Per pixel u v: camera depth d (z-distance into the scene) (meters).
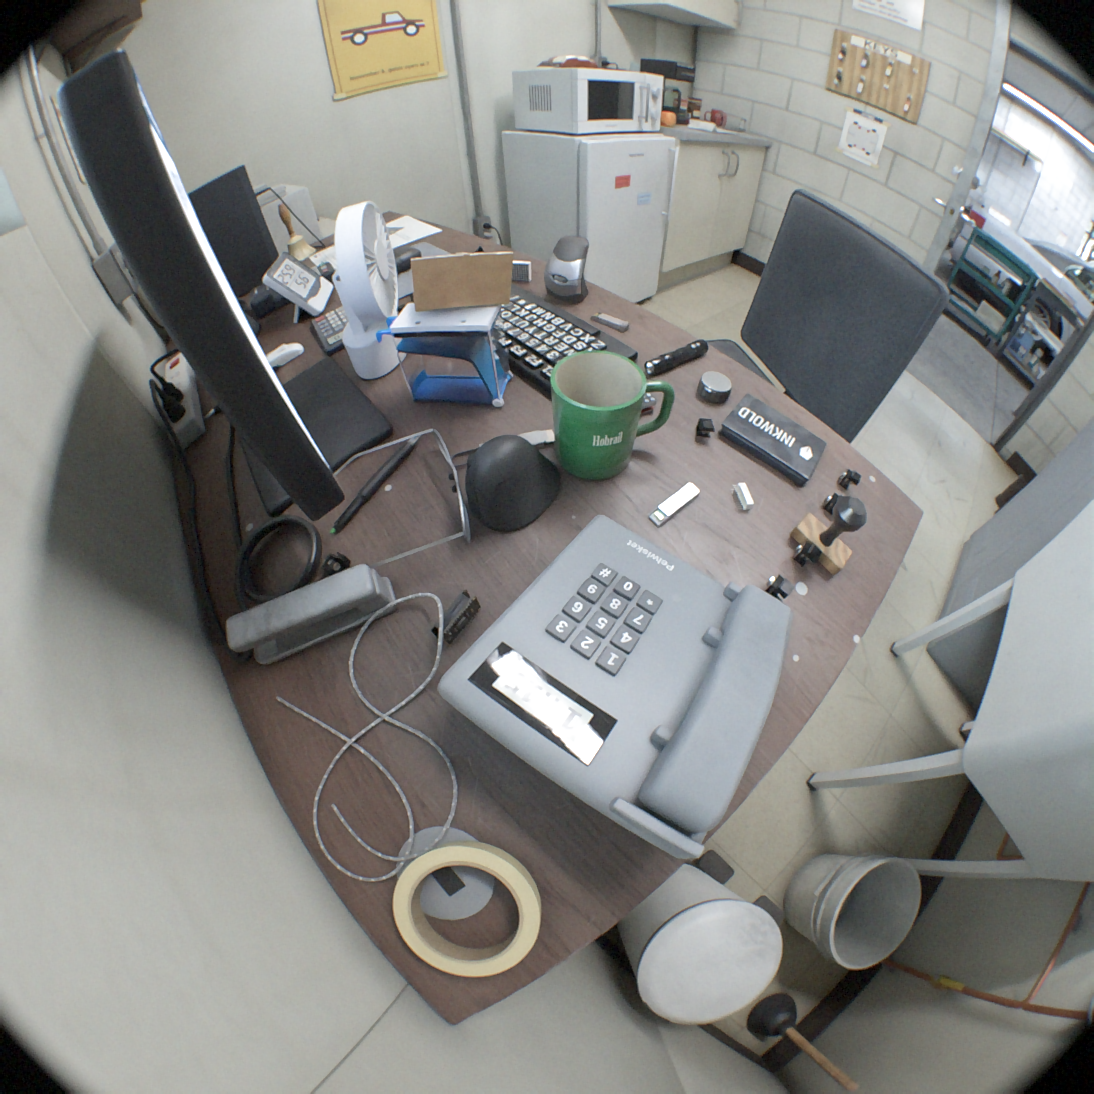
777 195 1.584
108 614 0.201
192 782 0.192
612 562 0.329
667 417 0.388
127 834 0.112
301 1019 0.106
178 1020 0.051
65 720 0.115
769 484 0.400
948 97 0.462
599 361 0.364
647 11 0.820
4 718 0.072
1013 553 0.738
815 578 0.348
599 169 1.084
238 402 0.175
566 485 0.404
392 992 0.181
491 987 0.201
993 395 1.643
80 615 0.168
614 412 0.323
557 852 0.255
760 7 0.678
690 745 0.204
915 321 0.465
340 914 0.220
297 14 0.392
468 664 0.257
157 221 0.086
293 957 0.146
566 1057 0.218
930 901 0.544
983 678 0.800
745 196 1.614
